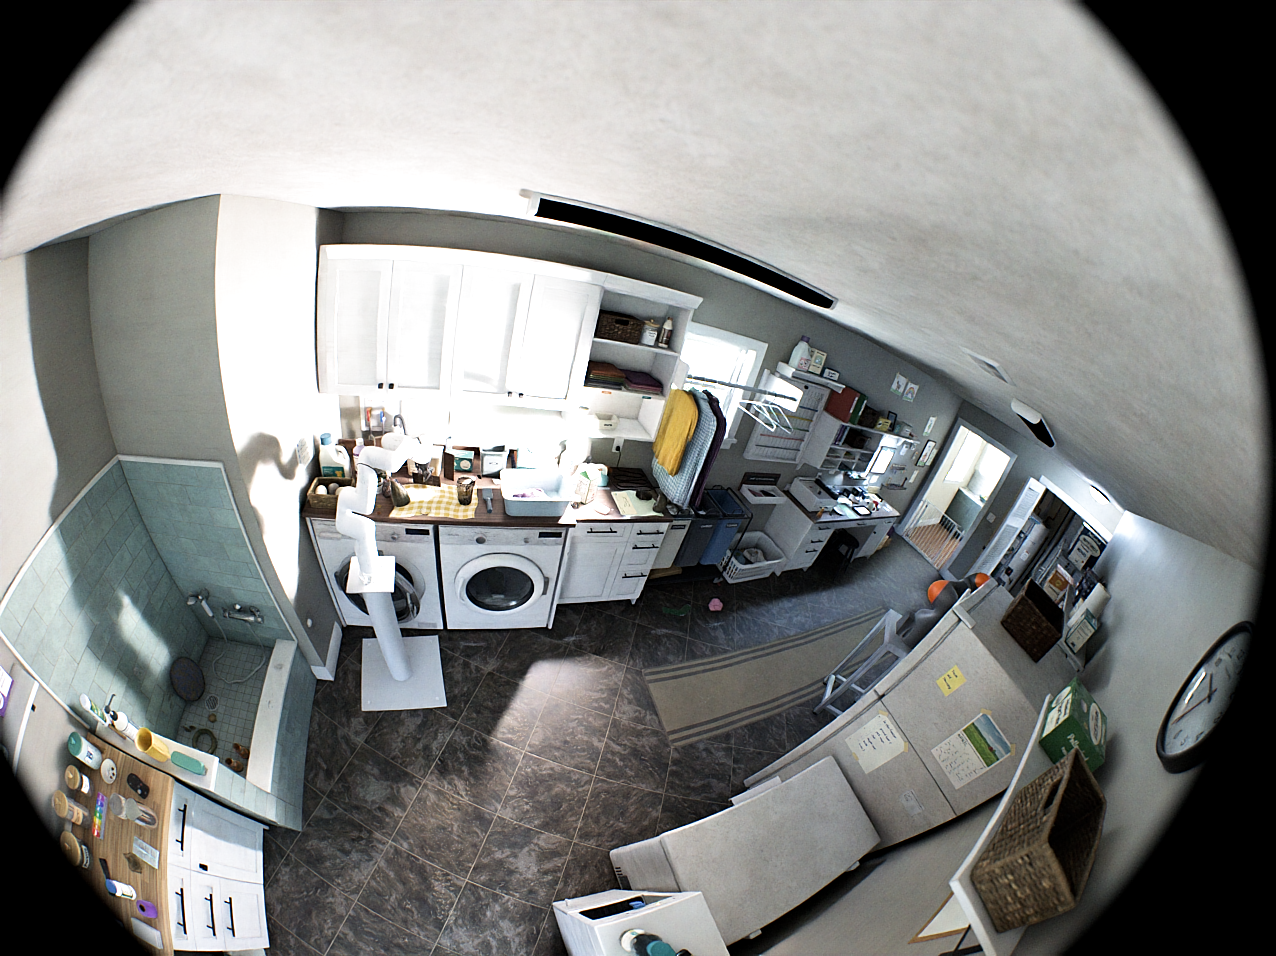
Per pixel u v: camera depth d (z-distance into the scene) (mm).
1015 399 1021
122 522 678
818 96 160
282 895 476
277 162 401
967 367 1134
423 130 377
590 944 476
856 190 296
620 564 2543
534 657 2266
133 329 526
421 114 314
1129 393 178
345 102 236
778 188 399
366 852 912
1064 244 116
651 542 2509
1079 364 274
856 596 3468
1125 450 342
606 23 137
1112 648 417
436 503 1860
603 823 1402
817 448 3178
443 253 1471
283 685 1201
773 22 99
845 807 912
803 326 2621
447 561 1940
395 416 2112
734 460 3154
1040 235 136
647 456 2872
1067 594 1101
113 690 393
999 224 174
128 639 588
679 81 205
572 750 1760
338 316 1480
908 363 3196
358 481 1278
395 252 1399
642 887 893
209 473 896
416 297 1572
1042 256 158
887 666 2613
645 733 1938
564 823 1368
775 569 3587
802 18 86
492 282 1650
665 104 255
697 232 959
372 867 856
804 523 3280
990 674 674
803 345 2553
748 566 3156
